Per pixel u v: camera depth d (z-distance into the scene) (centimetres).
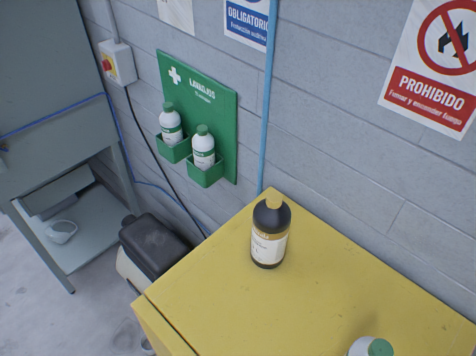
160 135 118.9
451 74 52.2
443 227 68.2
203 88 98.0
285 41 71.2
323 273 80.0
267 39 70.3
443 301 78.7
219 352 68.0
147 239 154.8
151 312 73.6
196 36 90.5
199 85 98.6
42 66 126.1
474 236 64.4
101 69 145.9
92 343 186.6
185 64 99.0
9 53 116.3
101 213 224.1
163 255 149.4
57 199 193.8
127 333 190.4
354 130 70.9
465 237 66.0
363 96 65.2
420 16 51.0
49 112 136.8
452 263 71.3
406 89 58.2
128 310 199.2
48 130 140.3
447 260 71.8
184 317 72.6
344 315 73.4
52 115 133.1
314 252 83.8
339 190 83.3
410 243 76.5
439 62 52.5
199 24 87.1
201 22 86.2
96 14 123.0
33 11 115.2
